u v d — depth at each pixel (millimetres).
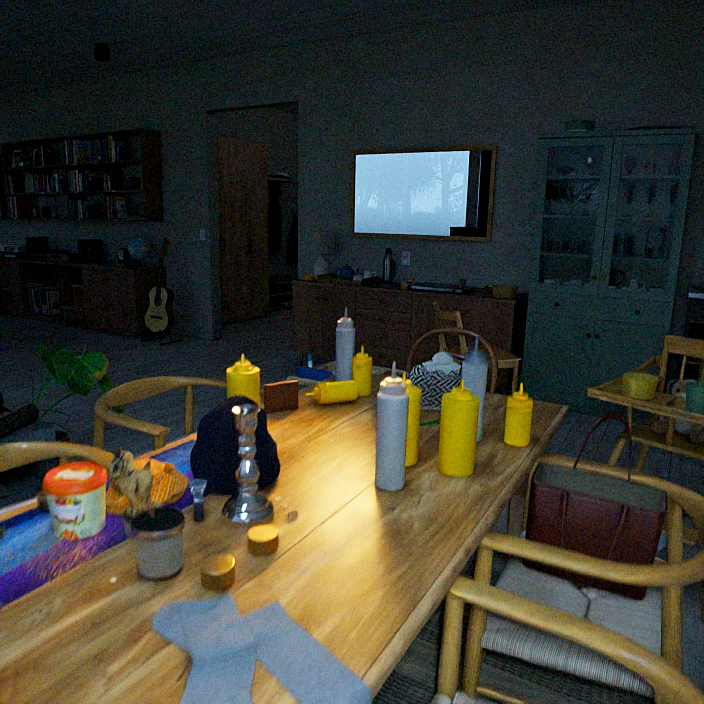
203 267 6243
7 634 816
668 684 825
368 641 827
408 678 1728
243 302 7417
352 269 5084
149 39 5080
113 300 6434
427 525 1149
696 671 1761
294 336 5239
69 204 6829
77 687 728
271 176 8099
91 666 764
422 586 956
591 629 943
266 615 862
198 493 1130
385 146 4924
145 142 6069
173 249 6423
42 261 6974
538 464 1566
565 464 1620
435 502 1244
